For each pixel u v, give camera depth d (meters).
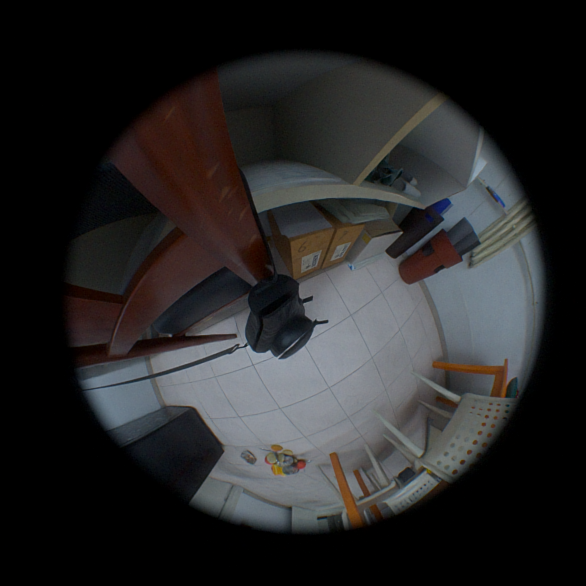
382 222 0.513
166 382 0.286
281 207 0.393
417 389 0.401
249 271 0.089
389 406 0.384
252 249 0.065
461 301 0.315
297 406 0.416
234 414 0.345
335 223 0.376
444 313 0.496
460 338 0.306
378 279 0.701
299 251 0.409
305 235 0.349
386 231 0.489
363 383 0.469
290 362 0.509
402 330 0.582
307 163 0.161
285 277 0.124
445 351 0.456
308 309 0.608
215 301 0.176
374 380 0.472
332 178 0.115
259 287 0.110
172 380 0.319
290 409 0.405
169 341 0.138
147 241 0.059
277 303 0.263
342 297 0.641
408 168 0.184
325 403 0.427
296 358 0.518
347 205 0.350
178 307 0.127
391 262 0.770
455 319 0.378
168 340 0.136
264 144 0.169
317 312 0.605
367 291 0.663
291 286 0.118
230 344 0.511
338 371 0.499
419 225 0.405
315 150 0.115
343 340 0.559
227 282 0.161
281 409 0.402
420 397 0.361
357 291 0.659
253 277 0.103
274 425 0.349
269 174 0.115
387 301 0.649
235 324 0.552
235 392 0.411
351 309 0.619
